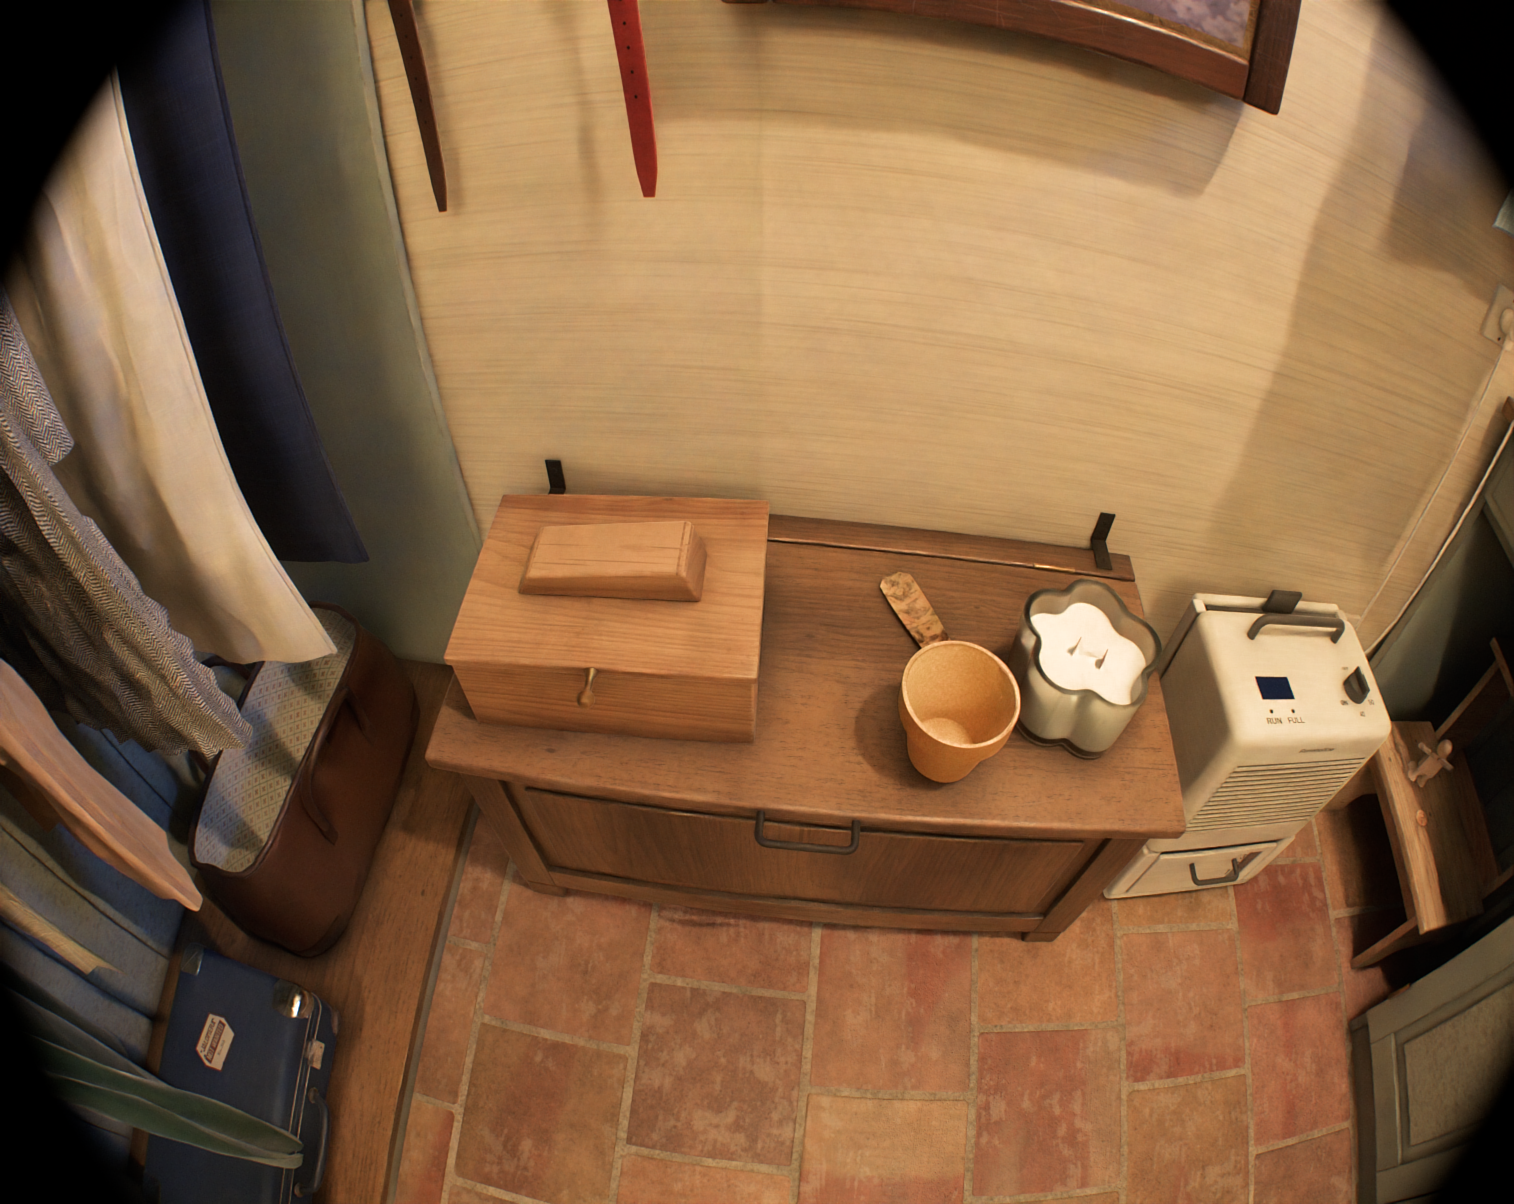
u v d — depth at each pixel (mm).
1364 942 1067
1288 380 780
